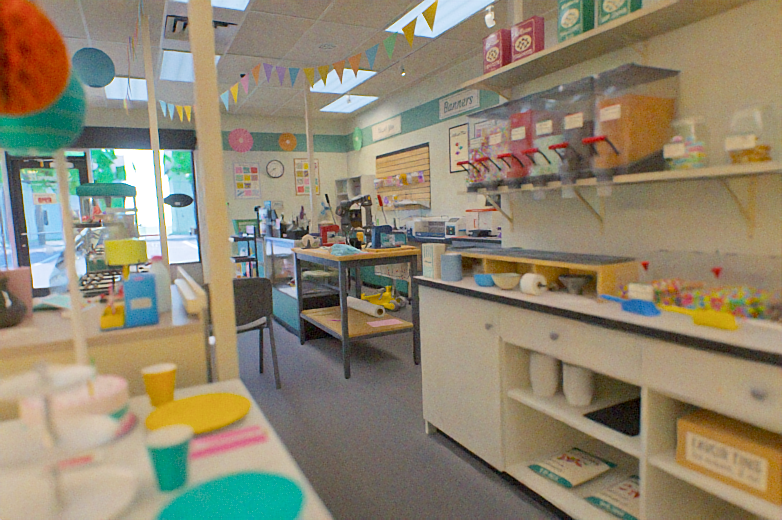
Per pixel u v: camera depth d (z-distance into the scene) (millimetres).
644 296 1601
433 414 2567
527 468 2086
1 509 808
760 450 1254
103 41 4692
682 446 1429
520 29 2319
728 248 1744
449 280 2359
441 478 2233
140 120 7661
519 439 2120
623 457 2145
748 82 1645
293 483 838
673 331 1328
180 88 6533
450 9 4227
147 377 1229
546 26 4658
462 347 2279
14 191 7133
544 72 2380
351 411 3021
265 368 3932
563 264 1848
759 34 1606
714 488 1327
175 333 1445
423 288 2552
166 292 1658
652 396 1484
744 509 1757
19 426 1162
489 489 2132
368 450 2521
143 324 1440
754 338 1227
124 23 4304
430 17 3978
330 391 3372
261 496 833
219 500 826
